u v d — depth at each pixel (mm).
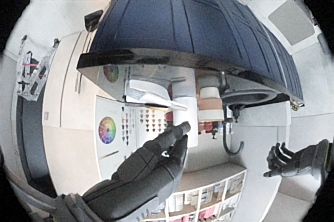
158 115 785
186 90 374
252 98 594
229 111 831
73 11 425
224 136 700
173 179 73
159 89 306
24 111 574
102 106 419
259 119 616
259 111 618
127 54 180
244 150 743
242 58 274
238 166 760
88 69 171
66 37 686
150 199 56
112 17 201
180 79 269
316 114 409
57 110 637
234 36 284
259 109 618
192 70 215
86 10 495
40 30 329
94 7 504
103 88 305
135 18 221
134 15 221
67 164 613
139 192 55
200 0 282
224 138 698
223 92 392
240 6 385
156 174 68
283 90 313
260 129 600
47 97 610
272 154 128
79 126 683
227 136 932
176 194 538
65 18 444
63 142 632
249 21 359
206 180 651
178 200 543
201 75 240
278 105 445
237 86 305
